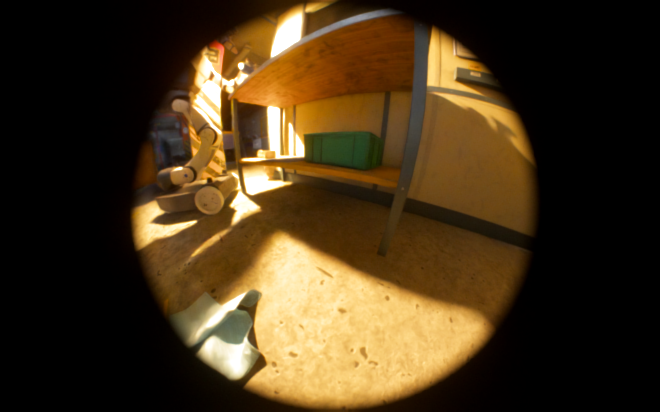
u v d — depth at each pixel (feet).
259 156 3.315
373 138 1.726
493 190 1.688
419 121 0.891
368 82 1.917
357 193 3.524
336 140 1.823
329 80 1.970
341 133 1.713
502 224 1.694
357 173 1.496
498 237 1.787
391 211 1.348
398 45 0.844
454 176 2.123
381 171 1.884
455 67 1.227
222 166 4.272
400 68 1.289
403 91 1.988
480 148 1.622
